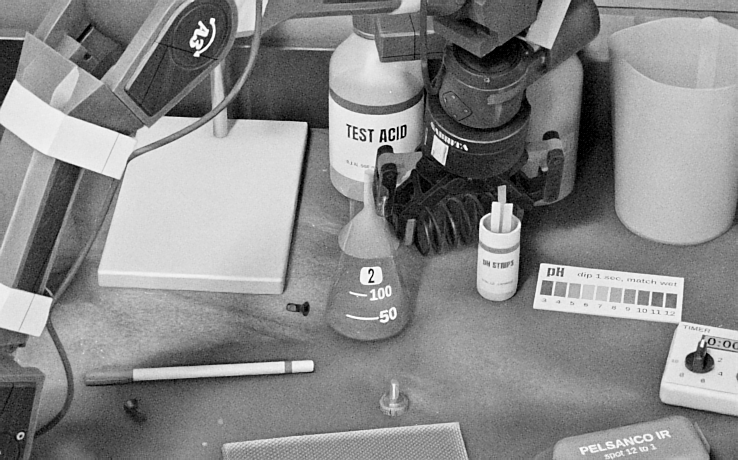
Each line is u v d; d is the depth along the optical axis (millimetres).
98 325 1549
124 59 1182
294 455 1425
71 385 1267
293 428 1456
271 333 1542
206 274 1575
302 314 1553
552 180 1570
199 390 1489
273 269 1580
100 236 1640
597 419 1465
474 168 1499
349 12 1312
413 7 1346
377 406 1476
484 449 1439
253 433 1452
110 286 1584
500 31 1400
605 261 1616
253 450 1430
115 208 1646
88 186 1696
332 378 1501
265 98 1751
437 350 1527
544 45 1451
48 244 1221
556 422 1462
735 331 1510
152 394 1485
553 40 1455
